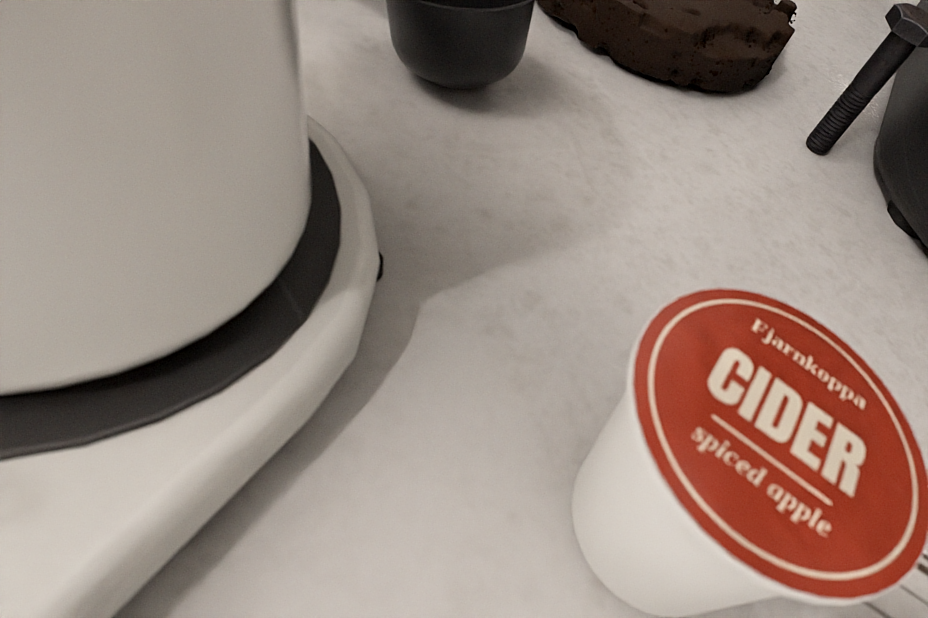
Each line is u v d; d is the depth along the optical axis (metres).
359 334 0.119
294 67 0.089
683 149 0.216
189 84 0.067
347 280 0.117
